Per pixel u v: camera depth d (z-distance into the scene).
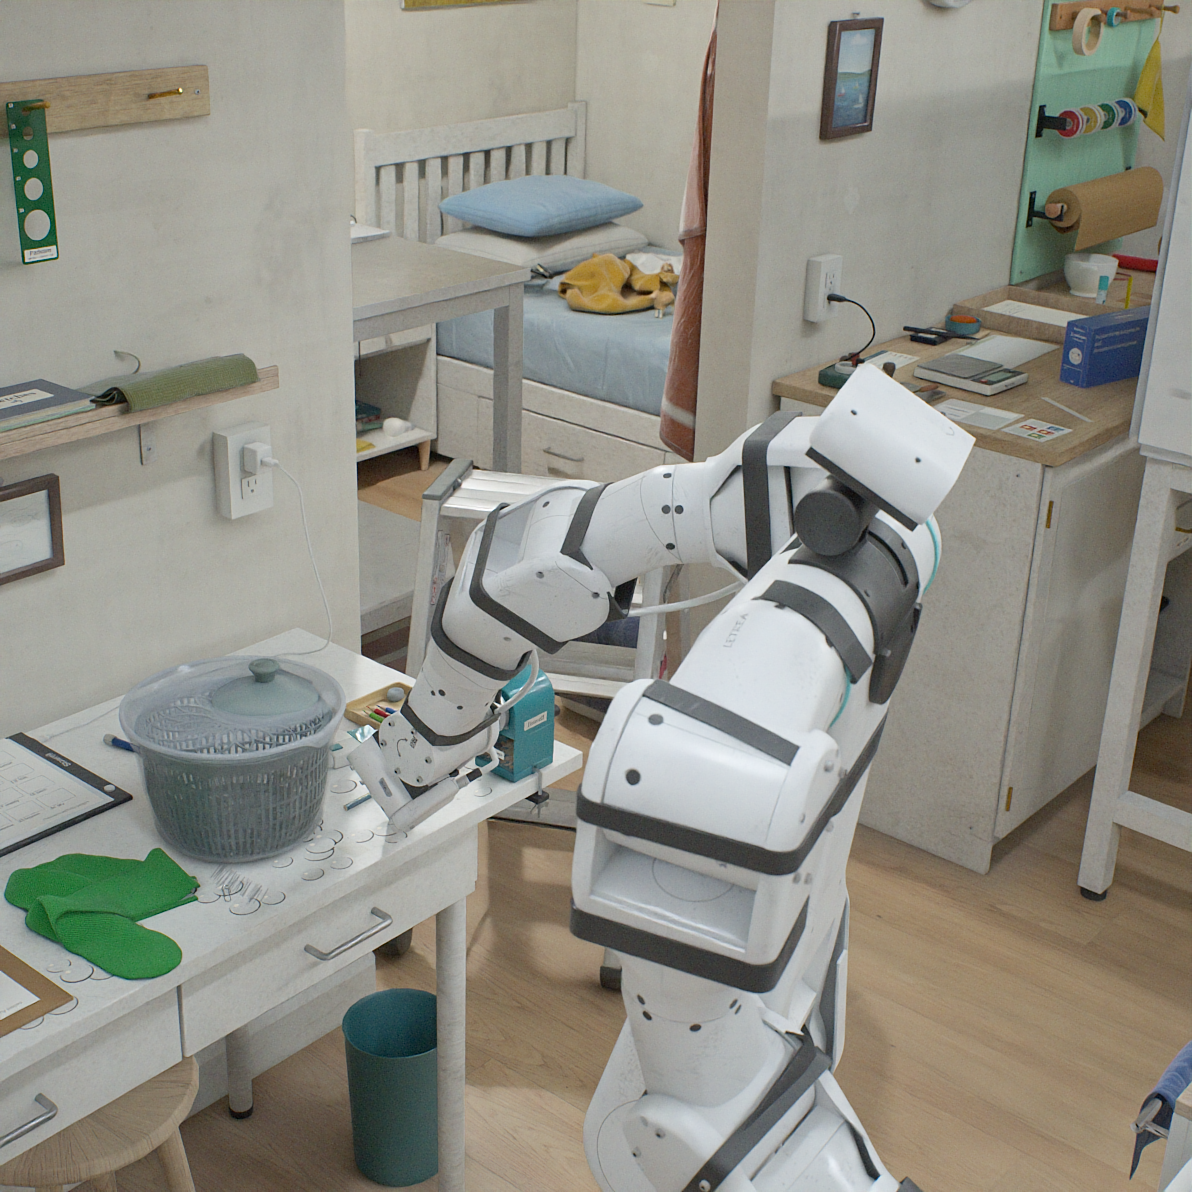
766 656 1.106
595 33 5.874
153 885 1.899
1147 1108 1.740
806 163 3.243
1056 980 3.059
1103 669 3.489
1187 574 3.884
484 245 5.409
